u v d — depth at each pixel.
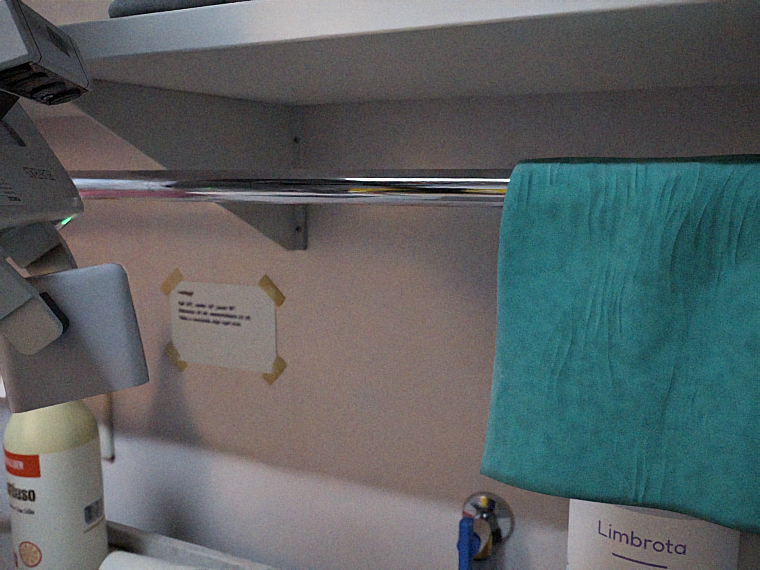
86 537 0.652
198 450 0.754
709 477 0.303
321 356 0.668
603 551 0.413
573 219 0.311
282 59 0.365
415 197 0.350
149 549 0.714
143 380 0.303
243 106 0.574
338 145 0.626
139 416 0.784
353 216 0.630
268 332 0.689
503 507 0.604
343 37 0.305
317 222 0.647
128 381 0.300
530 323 0.326
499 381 0.341
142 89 0.475
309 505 0.700
